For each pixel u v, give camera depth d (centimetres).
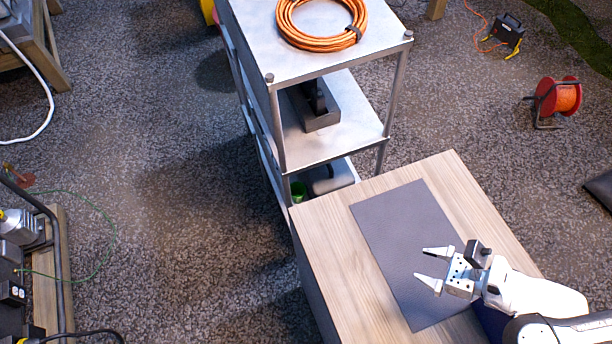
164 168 246.4
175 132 260.2
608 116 250.7
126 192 239.0
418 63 281.3
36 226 204.7
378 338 108.2
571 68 272.3
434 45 289.5
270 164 173.3
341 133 149.5
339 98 158.2
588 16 295.5
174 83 282.4
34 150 258.1
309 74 105.4
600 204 220.9
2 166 230.6
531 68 274.0
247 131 257.9
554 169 233.4
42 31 273.7
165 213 230.6
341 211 127.8
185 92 277.6
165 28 312.8
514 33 266.6
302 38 106.5
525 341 69.4
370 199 129.1
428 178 132.4
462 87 268.2
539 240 212.2
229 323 198.1
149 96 277.3
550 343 68.1
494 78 271.0
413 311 111.0
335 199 130.1
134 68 291.9
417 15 306.8
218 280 209.3
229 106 269.3
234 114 265.6
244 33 113.5
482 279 84.6
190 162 247.8
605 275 201.4
